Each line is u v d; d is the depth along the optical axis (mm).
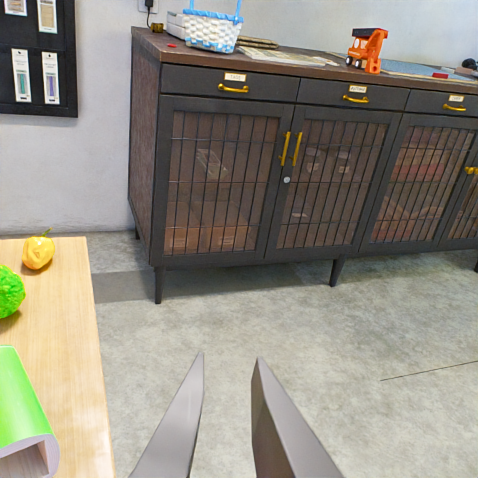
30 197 2171
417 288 2374
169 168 1598
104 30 1917
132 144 2065
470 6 2471
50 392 432
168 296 1988
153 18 1959
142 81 1744
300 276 2302
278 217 1876
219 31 1460
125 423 1395
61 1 1787
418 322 2106
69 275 598
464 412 1652
